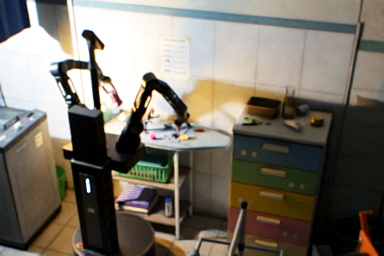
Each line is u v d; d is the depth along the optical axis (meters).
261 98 3.594
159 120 3.973
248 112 3.523
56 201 4.318
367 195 3.845
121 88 3.997
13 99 4.381
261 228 3.722
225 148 3.678
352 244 3.783
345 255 2.696
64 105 4.251
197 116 3.923
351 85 3.447
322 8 3.247
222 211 4.331
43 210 4.150
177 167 3.760
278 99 3.650
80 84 4.077
